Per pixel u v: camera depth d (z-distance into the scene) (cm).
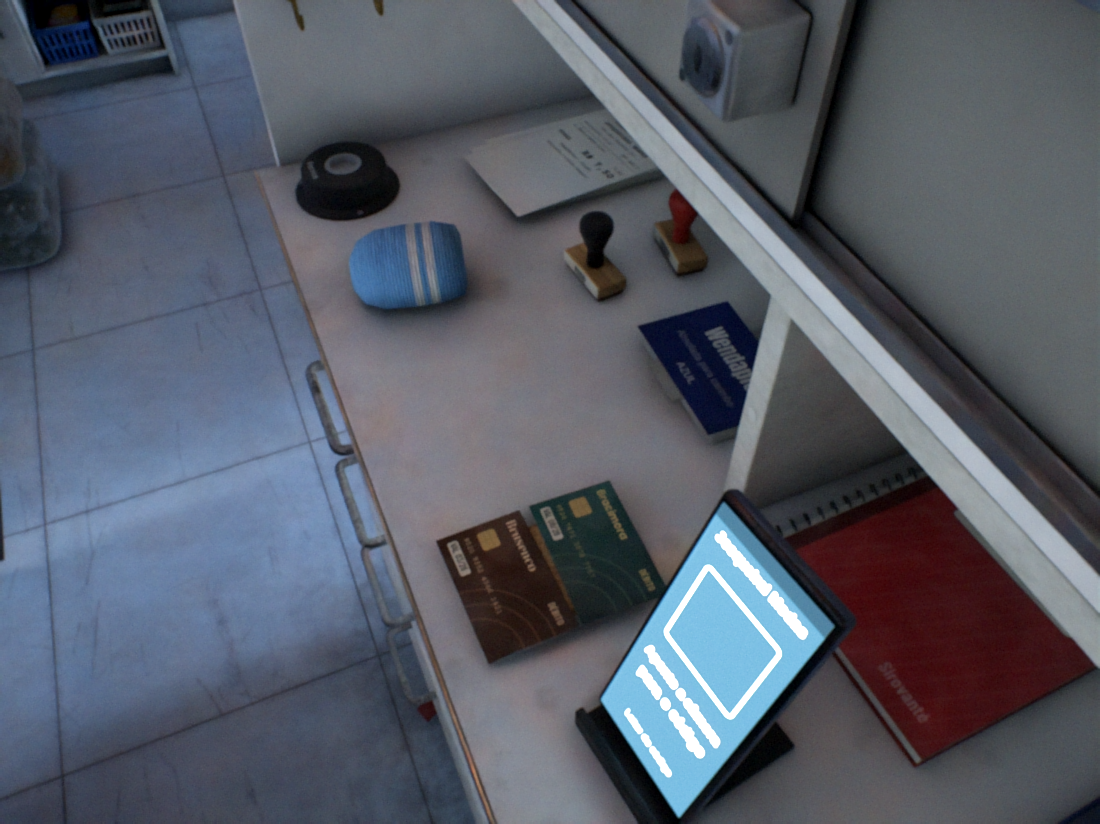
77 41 234.5
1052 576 29.0
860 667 47.7
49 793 122.1
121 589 142.6
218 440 162.6
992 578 51.2
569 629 49.4
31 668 133.9
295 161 80.9
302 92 76.6
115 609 140.3
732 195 40.3
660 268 71.1
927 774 45.3
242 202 209.6
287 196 77.5
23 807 120.9
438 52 79.0
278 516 151.7
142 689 131.7
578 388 62.7
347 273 70.8
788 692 36.6
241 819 119.8
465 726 47.0
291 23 72.2
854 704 47.7
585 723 45.4
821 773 45.3
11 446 161.8
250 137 227.6
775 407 47.9
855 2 30.8
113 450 161.1
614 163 78.2
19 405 168.3
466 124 84.9
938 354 32.7
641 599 50.6
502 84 83.8
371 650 135.7
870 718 47.2
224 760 124.9
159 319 183.6
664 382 61.0
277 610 140.1
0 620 139.1
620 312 67.8
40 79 233.6
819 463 54.7
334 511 152.3
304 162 76.3
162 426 164.8
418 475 57.7
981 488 30.9
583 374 63.5
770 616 36.8
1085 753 46.0
